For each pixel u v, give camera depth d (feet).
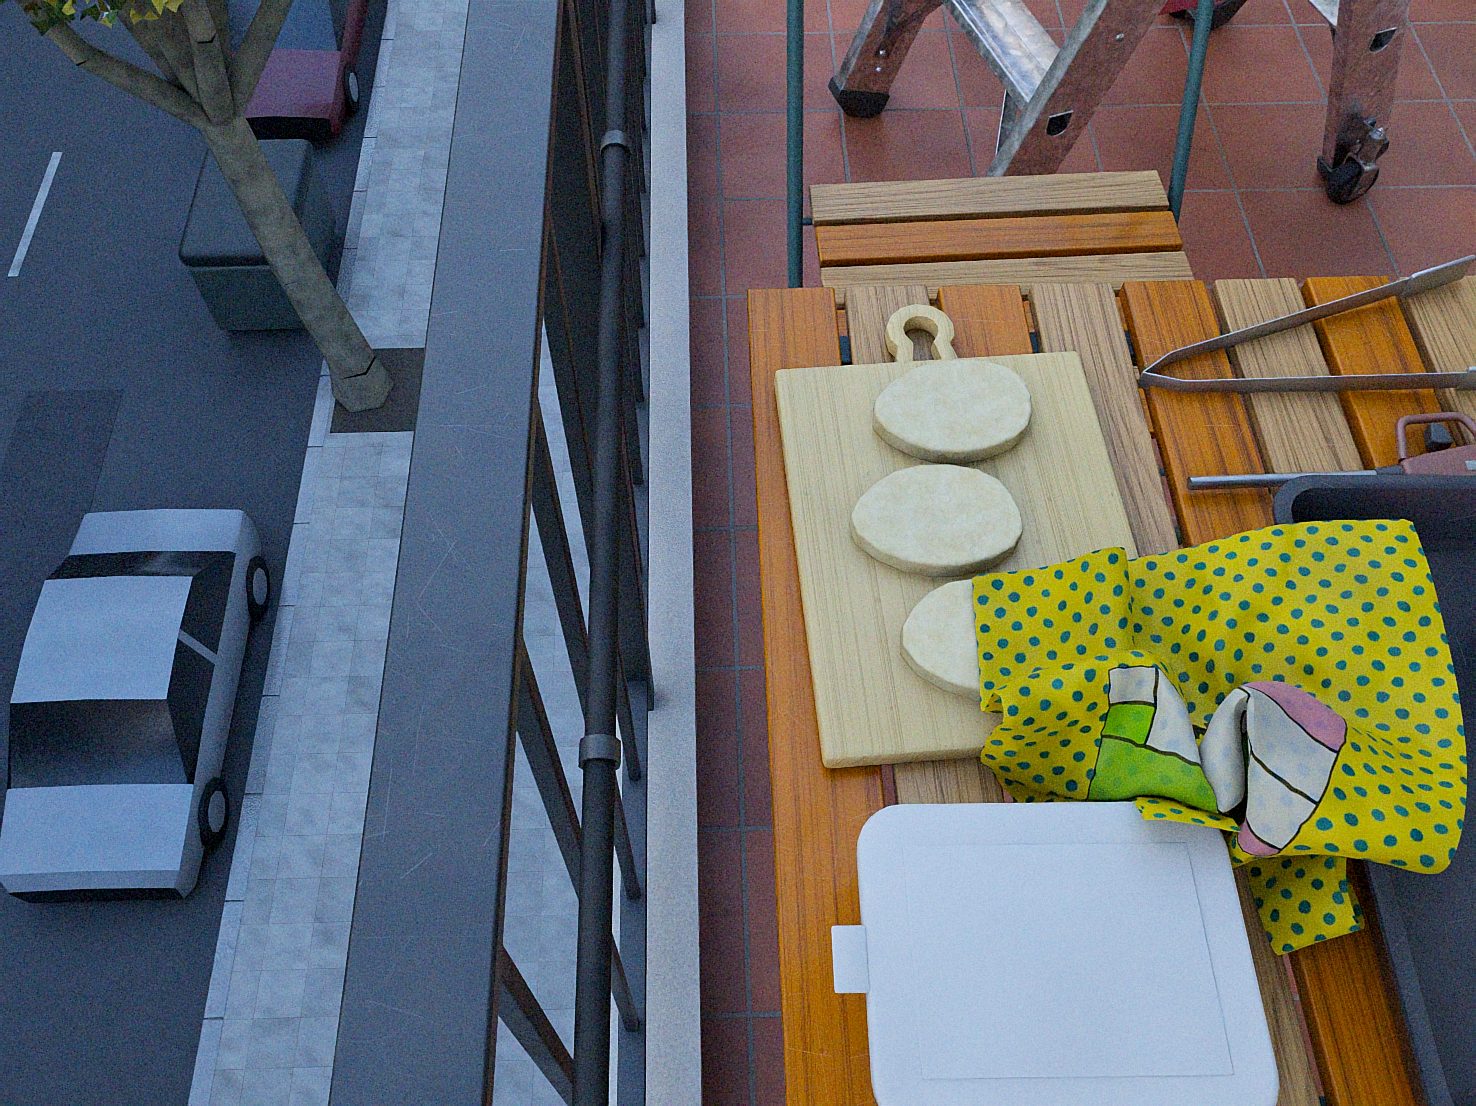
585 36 3.044
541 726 1.772
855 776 2.223
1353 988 2.036
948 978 1.845
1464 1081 1.956
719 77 6.808
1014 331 2.765
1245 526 2.501
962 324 2.775
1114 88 6.775
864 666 2.276
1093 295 2.823
